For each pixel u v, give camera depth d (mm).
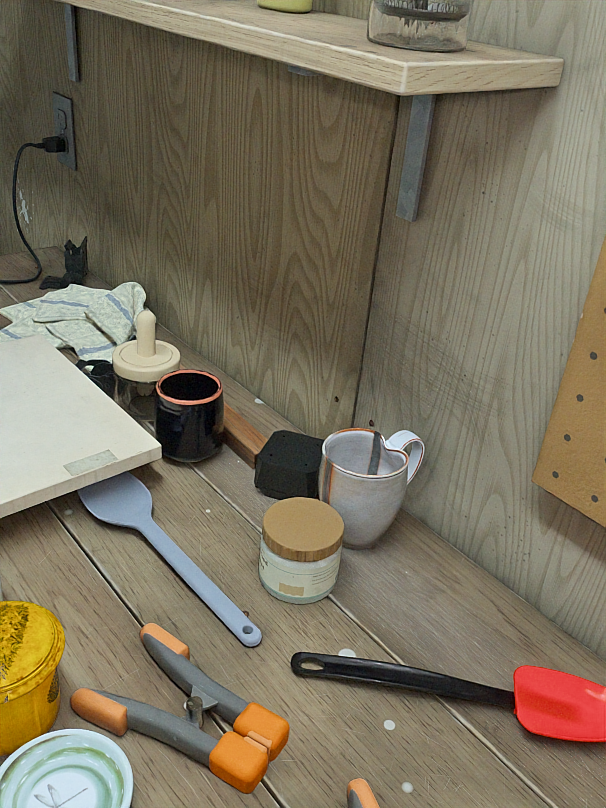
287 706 612
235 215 951
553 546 699
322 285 855
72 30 1132
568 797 567
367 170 752
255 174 896
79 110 1207
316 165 808
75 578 711
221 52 882
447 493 790
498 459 722
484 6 604
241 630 661
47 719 569
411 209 708
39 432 796
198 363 1082
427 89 482
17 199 1530
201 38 615
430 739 598
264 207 900
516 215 633
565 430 623
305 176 827
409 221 728
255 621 685
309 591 697
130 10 686
